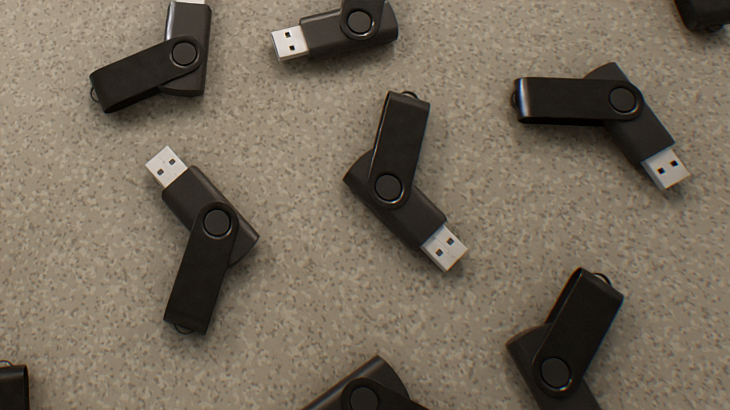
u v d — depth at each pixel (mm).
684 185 347
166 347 330
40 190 355
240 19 380
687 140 353
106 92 358
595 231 341
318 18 368
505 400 320
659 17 374
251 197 351
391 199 338
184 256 332
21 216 351
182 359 329
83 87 371
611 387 320
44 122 366
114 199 352
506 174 351
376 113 362
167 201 343
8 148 362
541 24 374
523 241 341
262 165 355
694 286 332
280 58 365
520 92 354
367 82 367
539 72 366
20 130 365
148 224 348
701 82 362
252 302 336
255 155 357
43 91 371
